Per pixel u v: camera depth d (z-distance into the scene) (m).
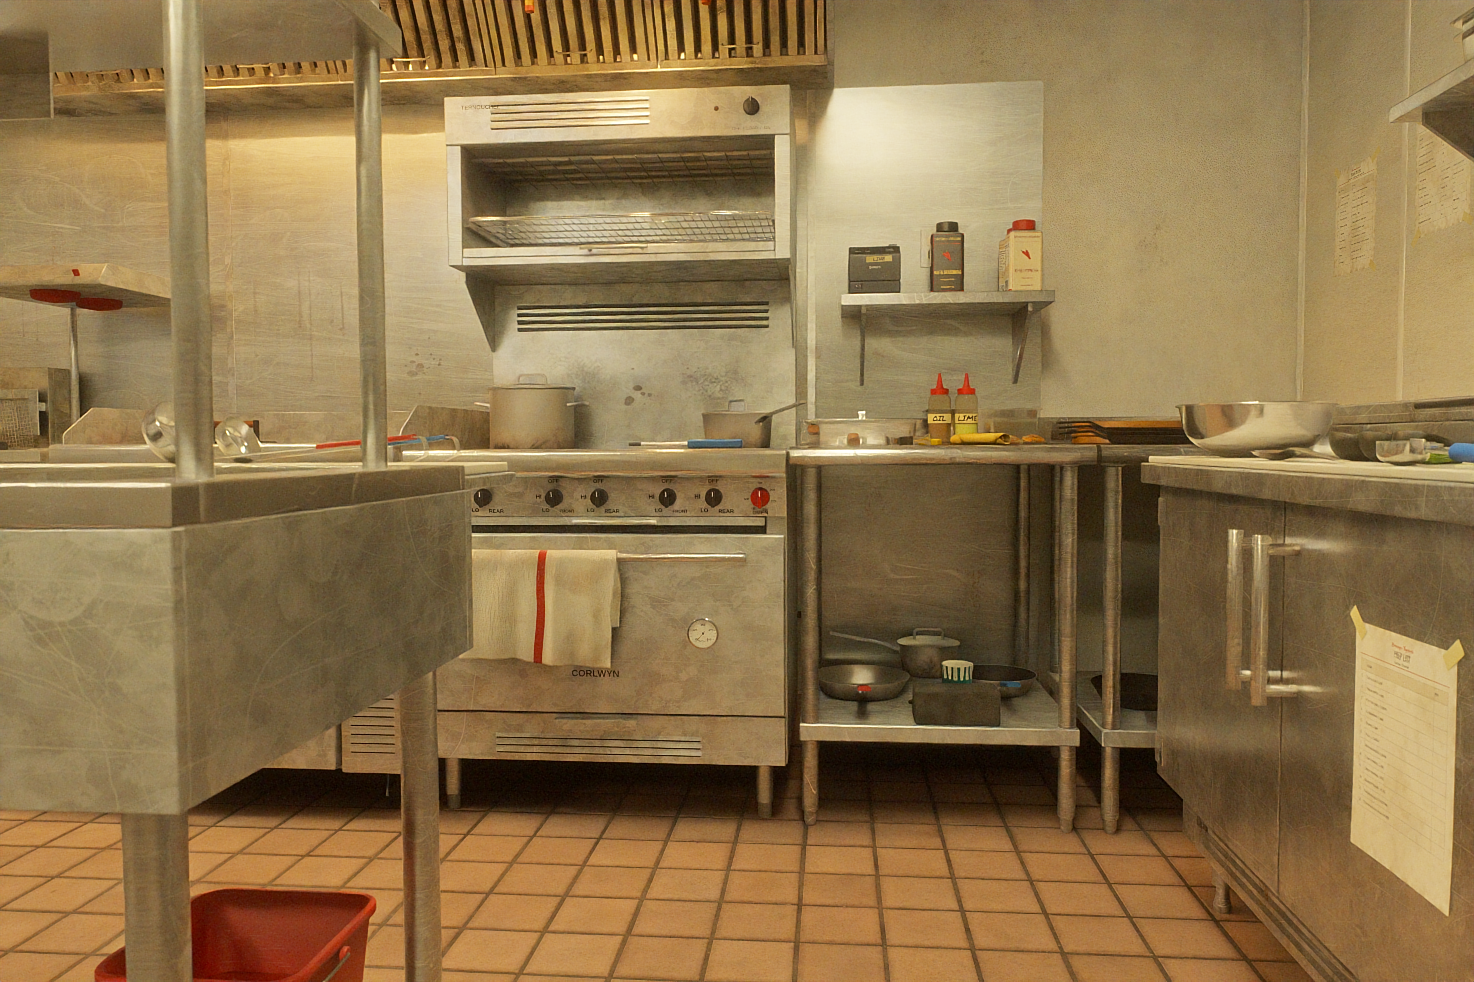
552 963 1.902
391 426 3.253
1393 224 2.586
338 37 1.013
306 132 3.357
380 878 2.279
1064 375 3.167
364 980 1.845
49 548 0.704
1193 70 3.092
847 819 2.621
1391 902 1.246
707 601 2.519
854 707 2.716
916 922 2.057
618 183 3.187
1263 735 1.618
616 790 2.848
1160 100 3.105
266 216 3.382
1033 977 1.843
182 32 0.739
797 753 3.180
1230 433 1.808
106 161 3.426
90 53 1.051
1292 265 3.090
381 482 1.018
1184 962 1.893
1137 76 3.108
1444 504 1.070
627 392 3.182
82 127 3.428
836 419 3.203
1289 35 3.063
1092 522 3.179
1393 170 2.586
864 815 2.648
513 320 3.206
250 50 1.045
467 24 3.028
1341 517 1.368
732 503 2.530
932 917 2.078
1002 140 3.151
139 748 0.705
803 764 2.573
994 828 2.554
